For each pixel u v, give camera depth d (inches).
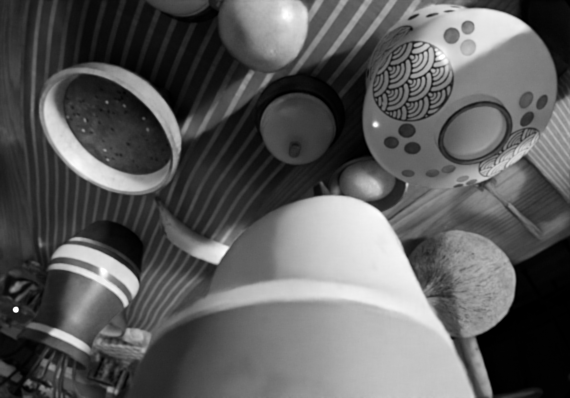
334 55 9.23
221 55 9.65
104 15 8.99
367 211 3.56
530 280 59.01
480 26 5.29
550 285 64.38
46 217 17.27
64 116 9.98
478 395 16.30
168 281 20.61
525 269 61.07
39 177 14.81
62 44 9.75
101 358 36.54
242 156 12.38
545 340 62.25
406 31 6.87
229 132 11.65
